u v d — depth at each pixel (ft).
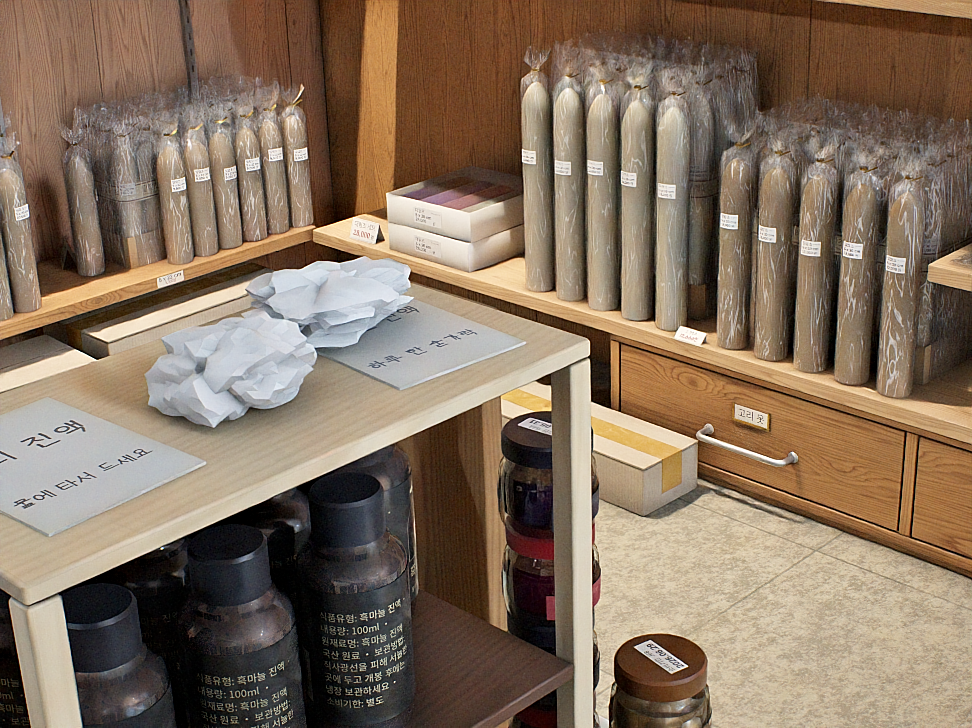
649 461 8.069
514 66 9.776
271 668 2.062
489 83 9.975
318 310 2.207
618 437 8.341
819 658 6.870
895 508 7.616
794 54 8.313
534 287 8.986
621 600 7.371
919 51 7.793
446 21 10.079
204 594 2.039
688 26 8.745
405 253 9.692
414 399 2.092
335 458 1.962
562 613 2.431
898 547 7.685
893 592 7.348
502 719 2.347
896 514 7.622
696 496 8.298
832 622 7.131
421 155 10.634
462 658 2.468
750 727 6.429
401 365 2.191
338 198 11.408
